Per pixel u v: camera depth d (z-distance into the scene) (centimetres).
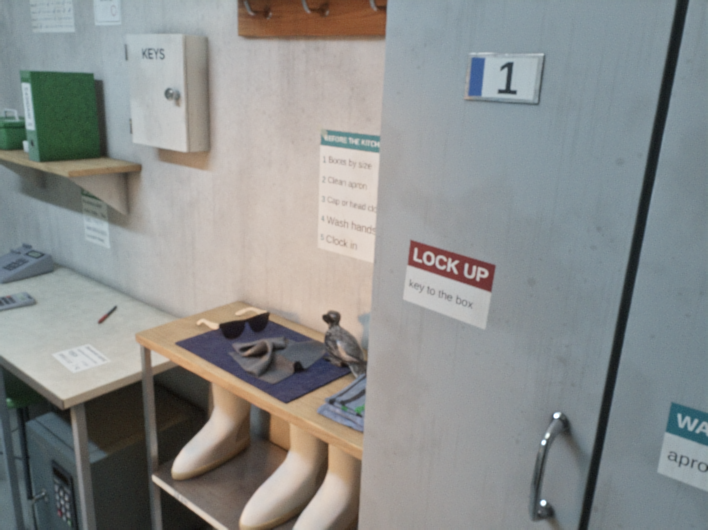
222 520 148.1
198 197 179.9
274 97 151.8
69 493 175.3
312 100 144.1
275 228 161.5
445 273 68.9
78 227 230.9
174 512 199.0
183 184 183.2
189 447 164.8
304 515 141.0
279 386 128.6
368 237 141.8
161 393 208.3
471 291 67.2
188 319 161.9
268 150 157.1
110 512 179.3
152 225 198.5
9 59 238.4
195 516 207.1
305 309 160.6
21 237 266.0
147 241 202.4
